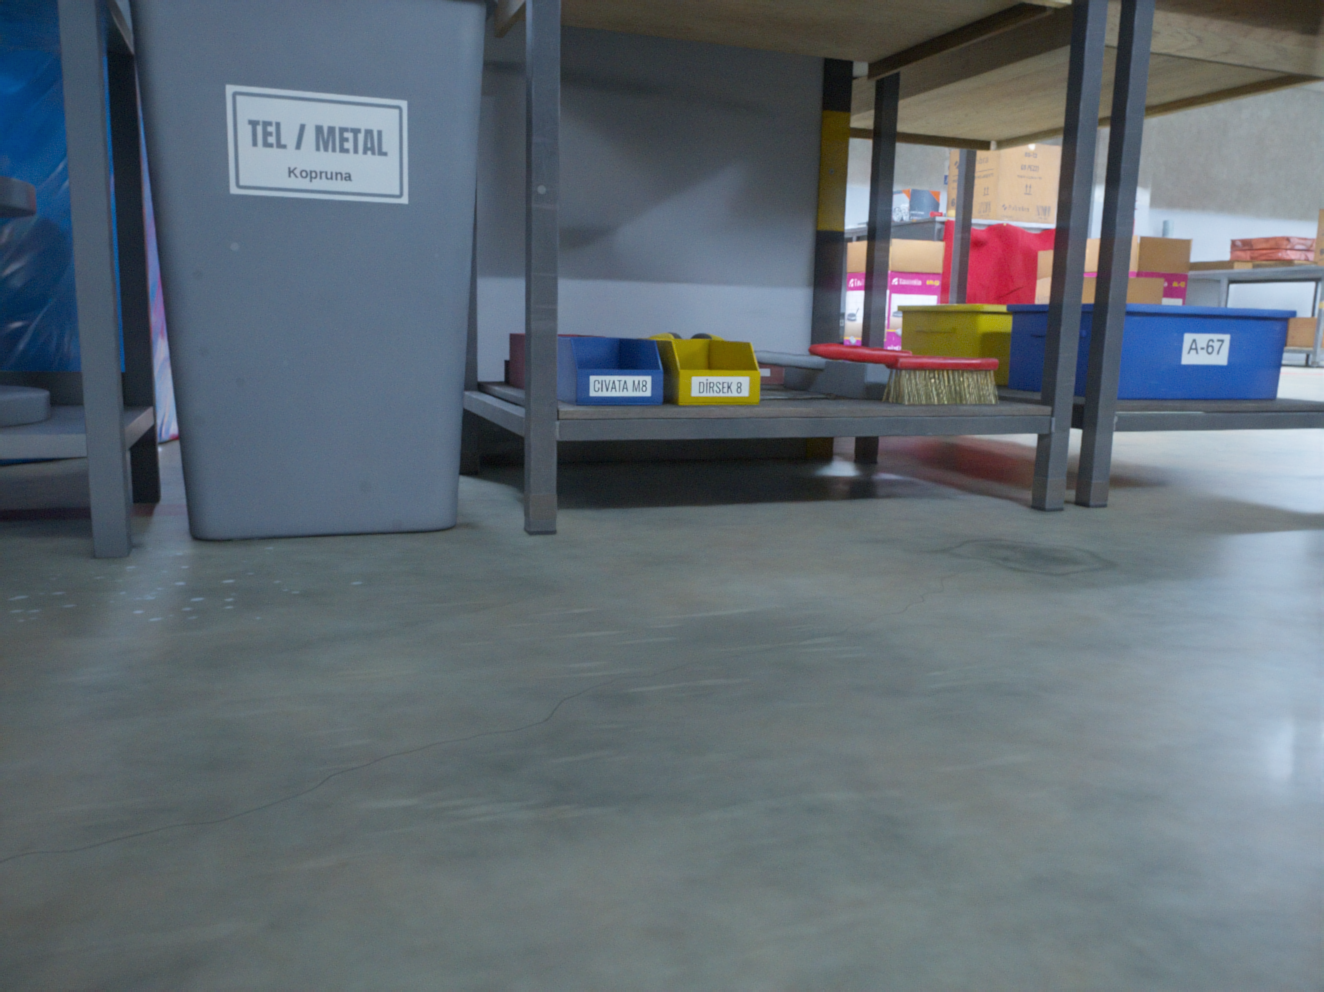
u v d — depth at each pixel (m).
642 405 1.238
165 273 1.041
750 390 1.281
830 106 1.816
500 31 1.482
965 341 1.877
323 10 1.026
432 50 1.067
